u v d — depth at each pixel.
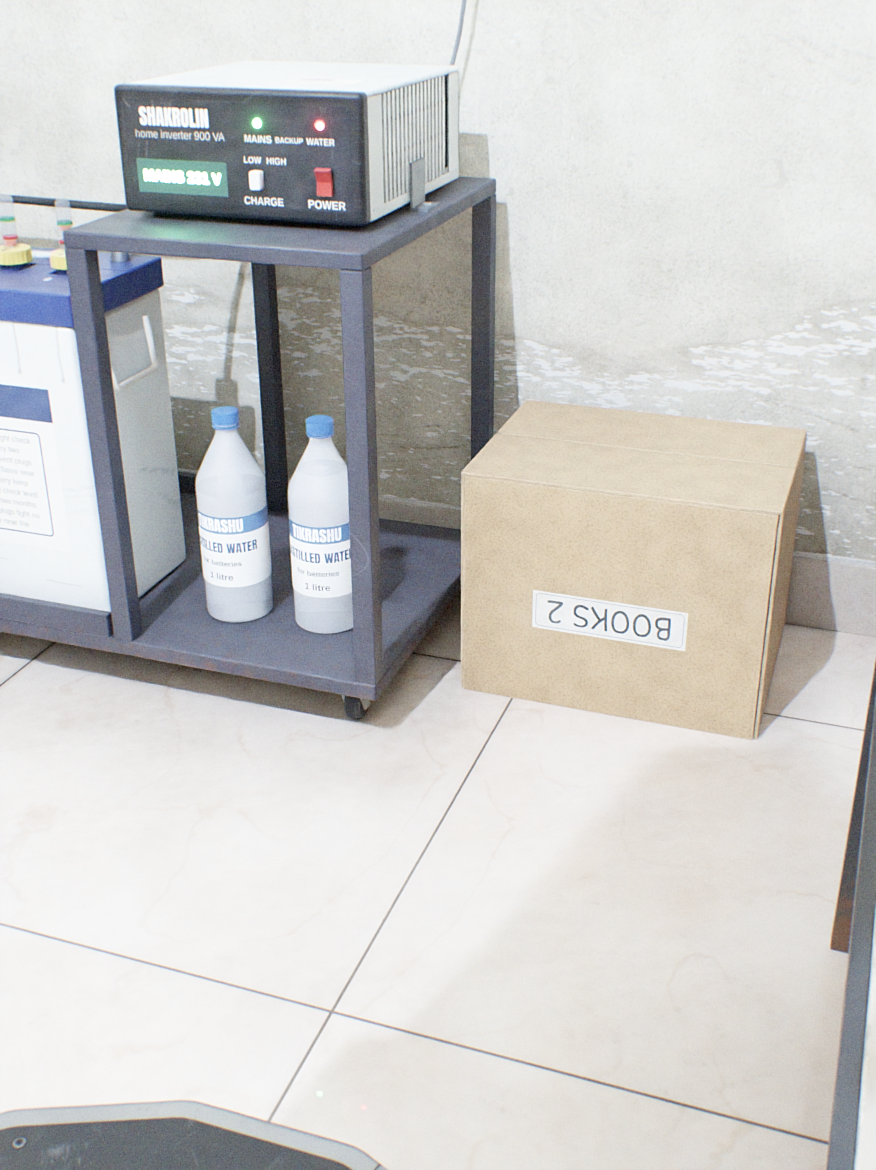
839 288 1.572
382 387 1.832
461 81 1.621
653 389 1.702
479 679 1.605
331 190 1.314
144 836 1.361
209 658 1.526
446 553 1.771
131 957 1.201
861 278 1.559
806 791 1.424
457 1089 1.062
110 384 1.435
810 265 1.572
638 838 1.353
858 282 1.562
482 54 1.599
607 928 1.232
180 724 1.552
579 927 1.233
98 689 1.625
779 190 1.549
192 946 1.213
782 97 1.506
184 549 1.741
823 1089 1.060
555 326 1.711
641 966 1.186
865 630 1.730
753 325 1.625
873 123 1.486
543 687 1.578
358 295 1.272
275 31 1.673
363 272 1.263
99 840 1.355
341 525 1.511
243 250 1.293
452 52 1.610
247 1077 1.075
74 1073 1.080
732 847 1.339
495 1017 1.132
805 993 1.155
